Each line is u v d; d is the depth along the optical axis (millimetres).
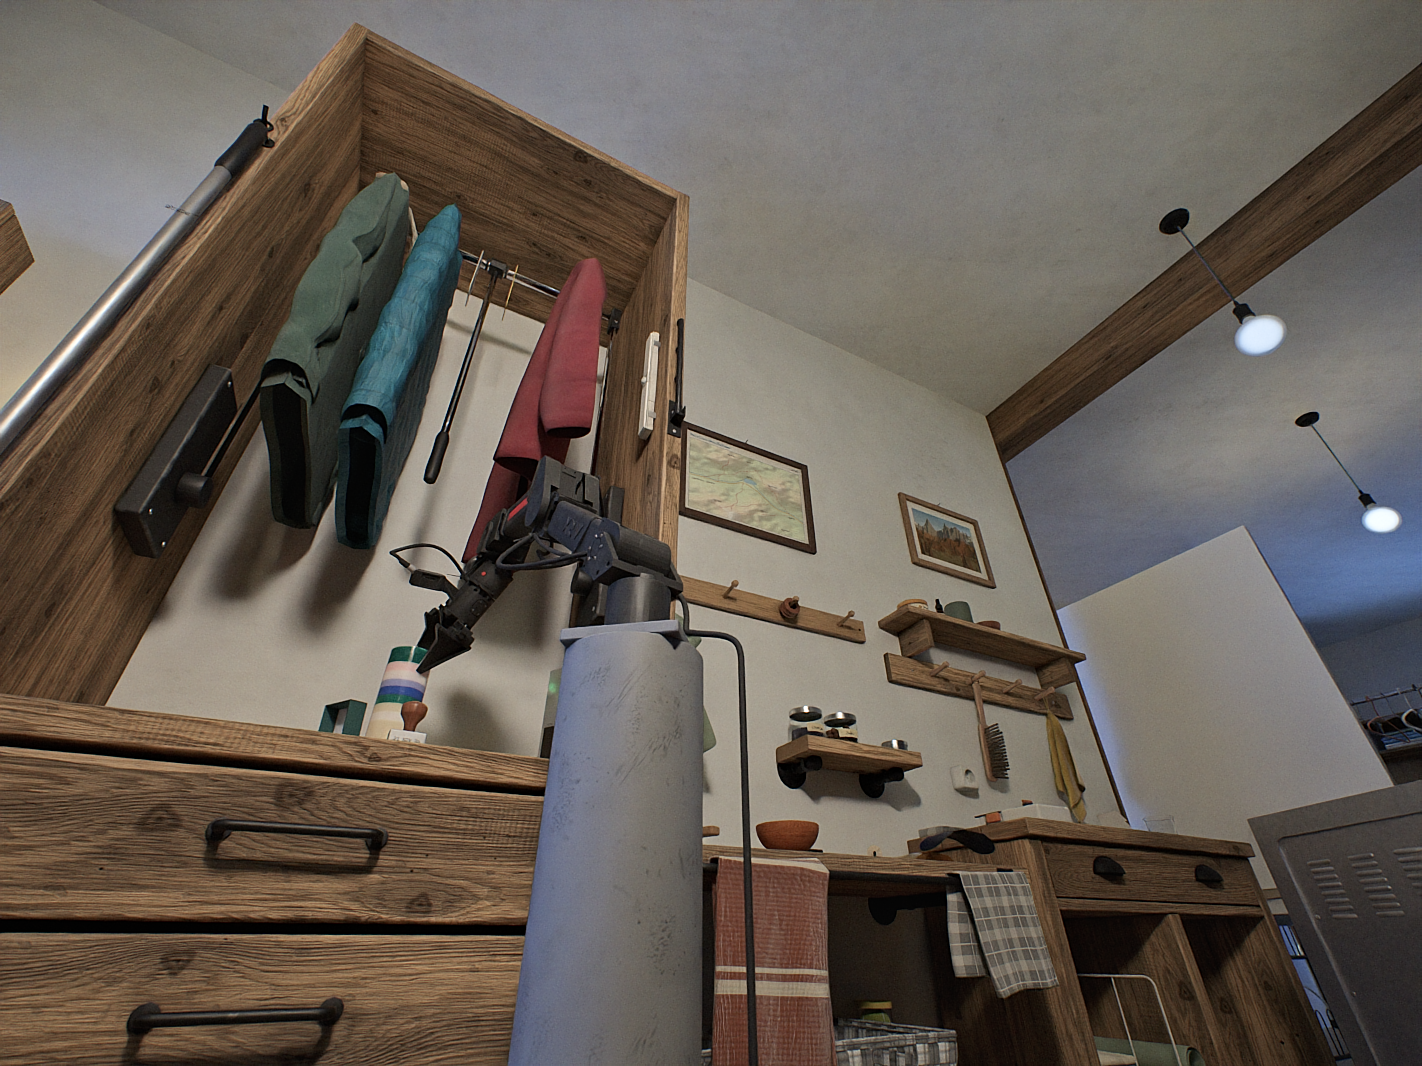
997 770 1868
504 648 1401
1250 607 2009
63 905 537
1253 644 1976
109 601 948
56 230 1394
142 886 564
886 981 1435
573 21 1814
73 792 573
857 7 1791
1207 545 2168
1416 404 3108
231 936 576
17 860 537
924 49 1875
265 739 660
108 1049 510
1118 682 2310
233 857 602
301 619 1238
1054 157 2132
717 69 1915
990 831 1435
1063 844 1404
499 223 1706
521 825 734
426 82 1429
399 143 1537
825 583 1997
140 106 1667
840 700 1786
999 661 2220
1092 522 3948
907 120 2035
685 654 523
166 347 902
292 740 671
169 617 1138
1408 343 2794
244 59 1887
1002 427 3035
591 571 605
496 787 765
